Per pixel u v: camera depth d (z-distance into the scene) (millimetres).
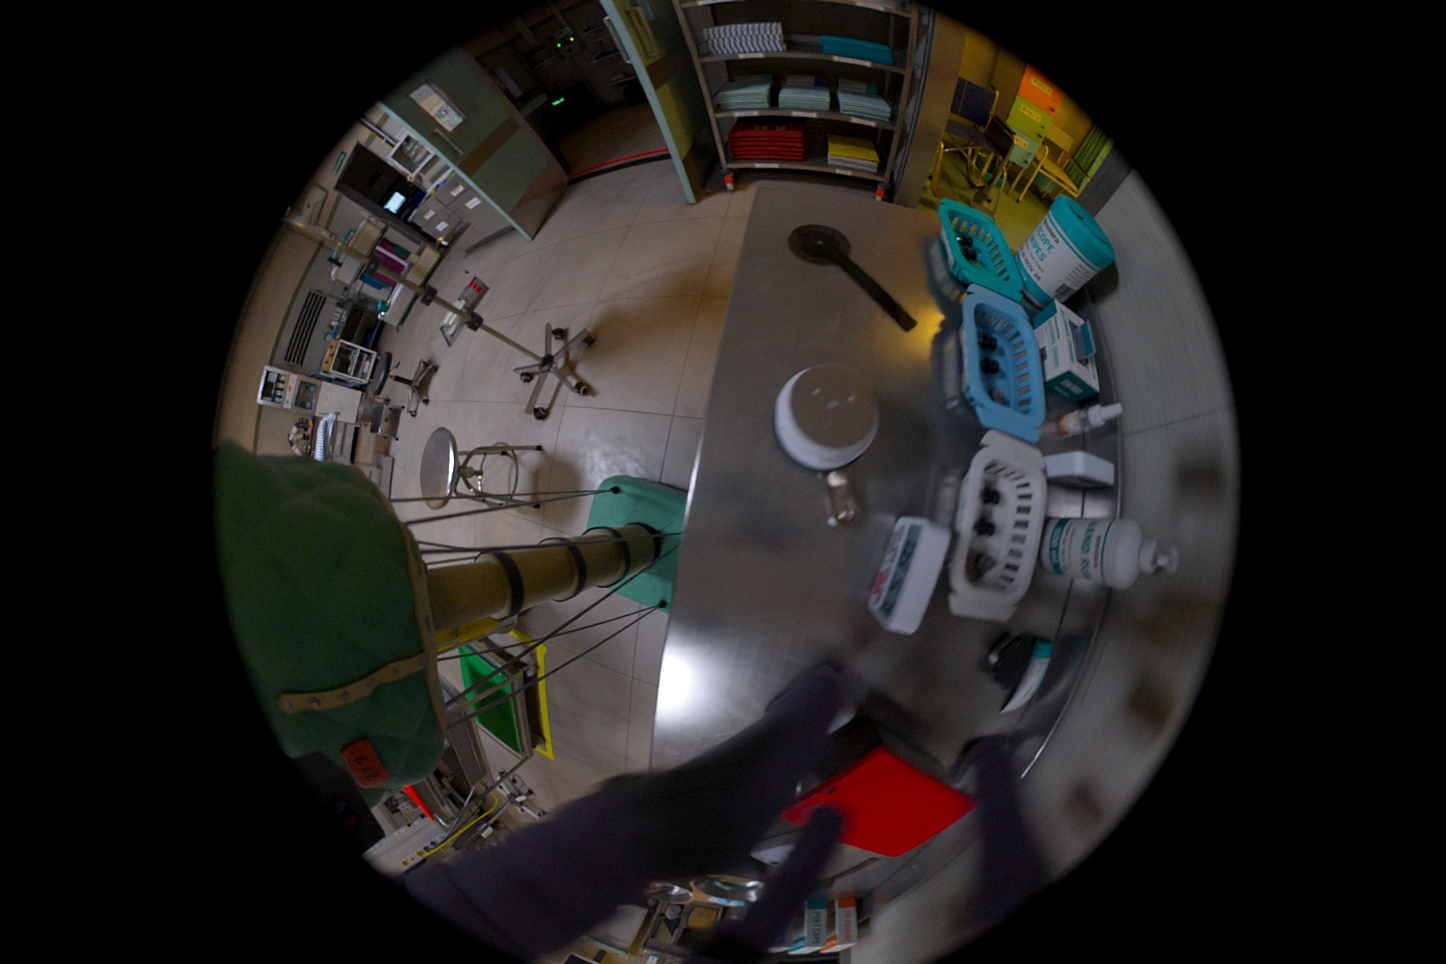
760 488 302
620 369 1289
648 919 852
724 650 299
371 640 107
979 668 242
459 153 566
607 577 726
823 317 300
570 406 1327
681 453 1212
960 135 540
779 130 846
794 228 312
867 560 279
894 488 279
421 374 1539
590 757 1222
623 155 1484
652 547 969
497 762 1379
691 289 1254
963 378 263
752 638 295
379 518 156
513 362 1436
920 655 260
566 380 1216
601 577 690
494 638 1368
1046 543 224
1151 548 75
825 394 228
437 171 823
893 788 173
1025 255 203
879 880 206
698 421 1207
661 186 1360
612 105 1683
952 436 269
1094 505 199
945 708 246
